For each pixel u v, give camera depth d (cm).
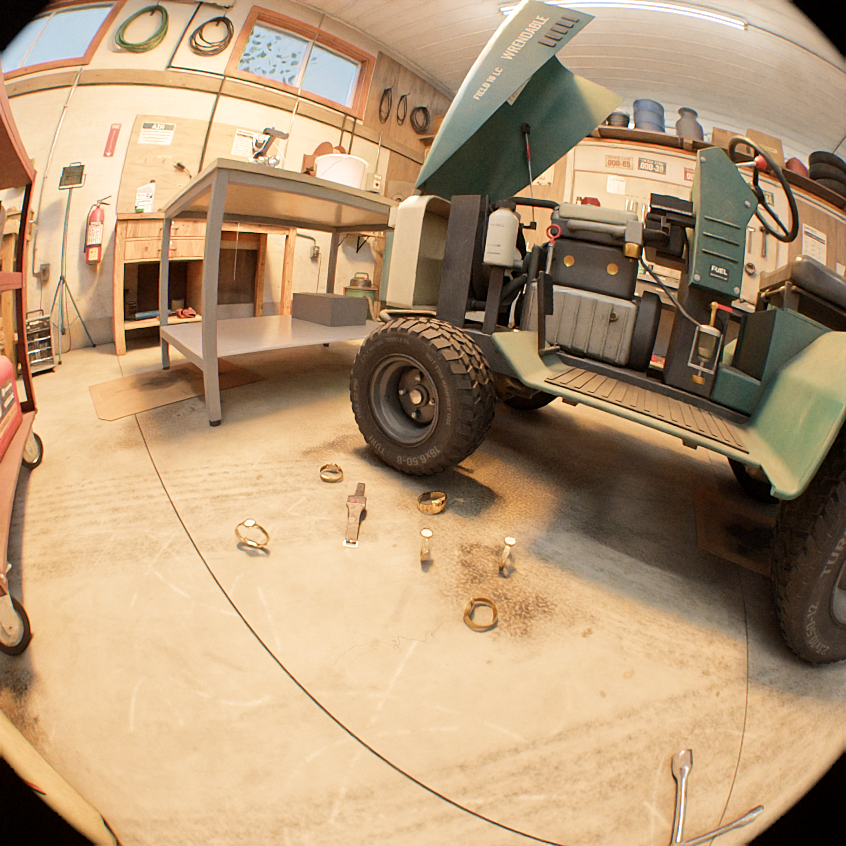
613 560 63.5
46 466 54.8
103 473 62.4
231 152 205.2
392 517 72.9
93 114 93.9
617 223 74.9
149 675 26.0
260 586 48.6
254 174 79.6
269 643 38.8
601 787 18.4
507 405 156.3
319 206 133.6
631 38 145.6
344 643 41.9
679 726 23.8
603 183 260.8
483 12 174.4
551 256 85.2
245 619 41.6
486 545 67.4
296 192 93.9
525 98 95.1
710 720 22.2
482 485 89.7
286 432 103.3
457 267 98.6
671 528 74.1
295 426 108.2
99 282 164.3
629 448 124.7
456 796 20.5
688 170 202.8
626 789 16.8
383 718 31.1
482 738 28.8
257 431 100.7
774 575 36.8
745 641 34.5
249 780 17.9
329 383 153.9
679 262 69.6
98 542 43.4
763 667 26.5
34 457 52.1
